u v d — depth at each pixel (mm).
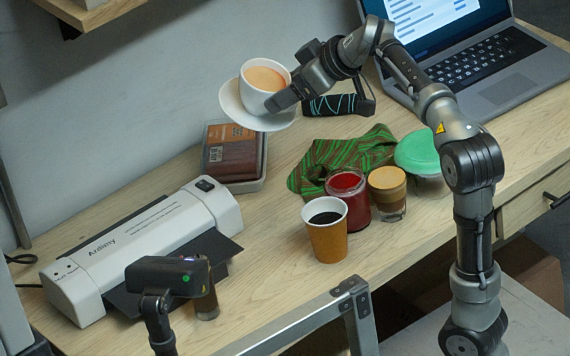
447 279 3233
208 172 2710
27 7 2485
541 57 2916
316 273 2549
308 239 2619
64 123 2645
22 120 2583
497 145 2089
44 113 2607
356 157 2770
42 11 2508
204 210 2596
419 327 2661
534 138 2754
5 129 2569
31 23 2504
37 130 2614
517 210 2733
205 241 2584
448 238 2615
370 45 2270
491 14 2989
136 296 2499
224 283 2559
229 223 2623
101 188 2769
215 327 2480
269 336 1996
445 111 2127
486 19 2987
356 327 2081
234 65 2844
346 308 2047
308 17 2912
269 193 2729
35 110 2591
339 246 2540
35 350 2347
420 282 3236
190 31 2736
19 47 2511
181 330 2485
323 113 2875
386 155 2764
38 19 2510
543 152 2720
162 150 2824
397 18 2883
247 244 2629
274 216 2678
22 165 2627
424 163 2584
